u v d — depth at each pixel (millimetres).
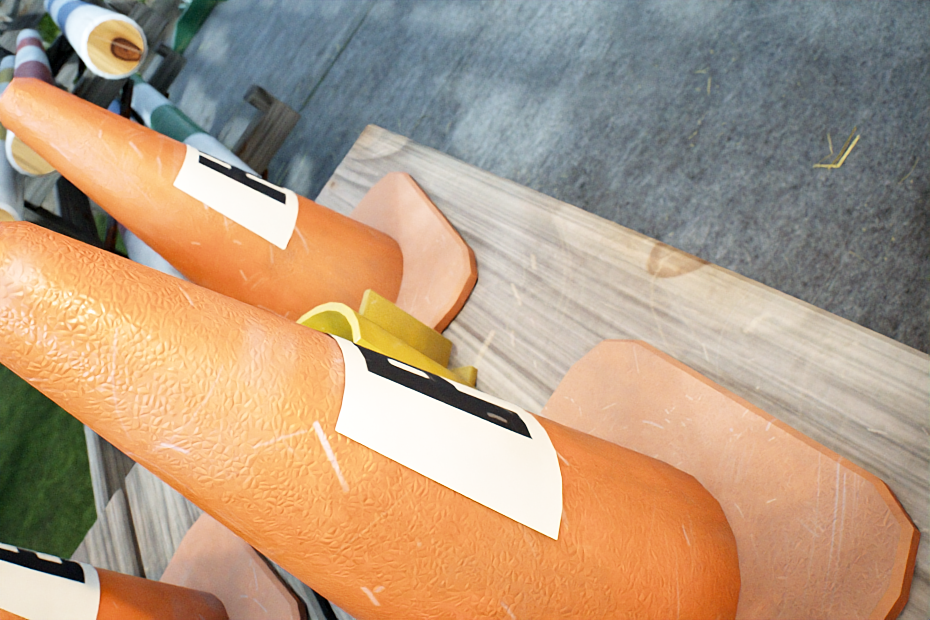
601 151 1576
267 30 3962
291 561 277
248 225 584
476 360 529
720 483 346
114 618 516
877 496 289
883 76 1166
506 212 589
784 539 310
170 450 256
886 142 1107
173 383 252
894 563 271
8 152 1252
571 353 471
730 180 1297
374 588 275
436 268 596
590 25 1837
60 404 259
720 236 1253
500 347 519
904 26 1177
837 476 307
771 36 1392
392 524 269
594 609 286
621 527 300
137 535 758
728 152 1331
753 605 304
